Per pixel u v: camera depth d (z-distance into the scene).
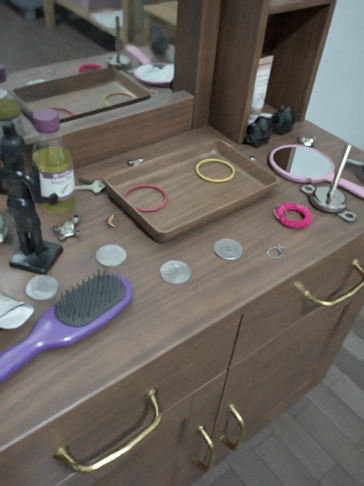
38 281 0.587
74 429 0.526
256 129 0.841
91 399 0.484
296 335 0.846
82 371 0.501
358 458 1.176
